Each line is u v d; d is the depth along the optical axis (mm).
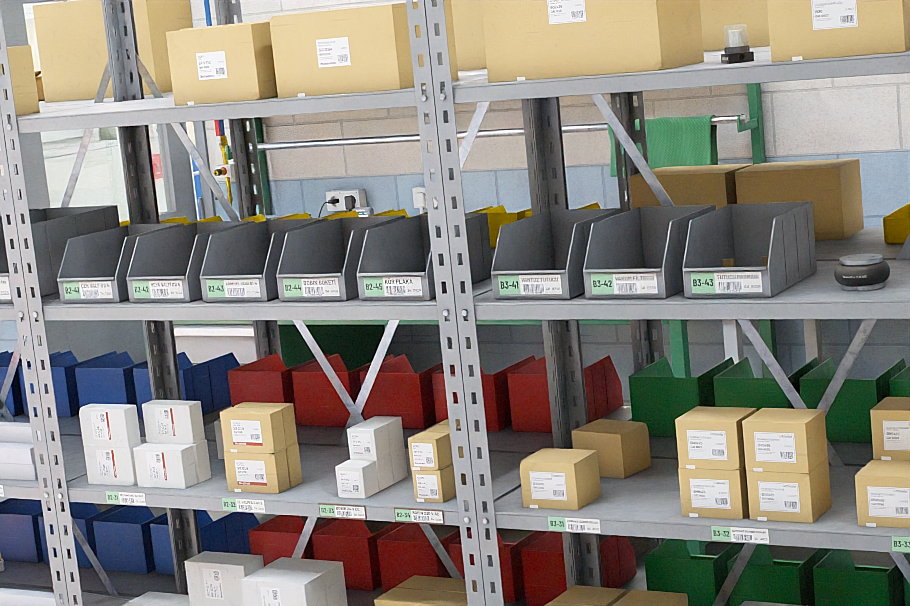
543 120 3579
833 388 3397
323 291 3456
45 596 4040
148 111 3550
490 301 3278
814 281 3148
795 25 2922
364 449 3561
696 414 3189
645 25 3045
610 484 3443
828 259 3369
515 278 3252
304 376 4154
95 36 4337
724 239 3255
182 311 3601
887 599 3587
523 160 6284
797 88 5770
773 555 5765
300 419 4182
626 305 3133
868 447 3519
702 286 3081
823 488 3126
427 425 4040
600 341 6270
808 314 2978
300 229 3567
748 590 3729
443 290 3388
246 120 4415
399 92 3272
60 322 6318
